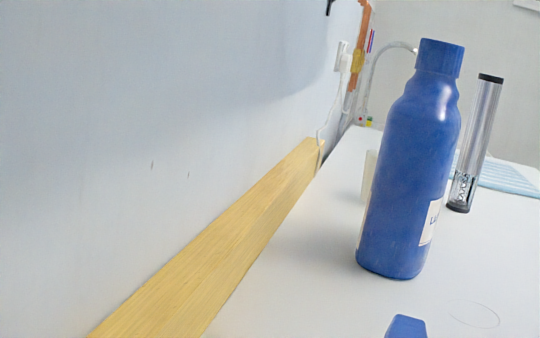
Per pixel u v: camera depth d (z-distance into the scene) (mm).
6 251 231
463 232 869
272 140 774
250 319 497
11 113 215
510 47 2157
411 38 2244
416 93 623
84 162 285
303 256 663
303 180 897
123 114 317
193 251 477
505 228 934
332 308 546
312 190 946
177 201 446
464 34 2191
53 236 269
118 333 333
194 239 503
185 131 427
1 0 191
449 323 554
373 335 507
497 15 2143
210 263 461
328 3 989
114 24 281
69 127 263
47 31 225
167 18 344
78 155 277
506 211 1052
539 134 2200
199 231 526
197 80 426
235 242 515
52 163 254
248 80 575
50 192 258
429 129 592
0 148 213
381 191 627
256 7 538
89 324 330
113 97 300
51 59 234
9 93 210
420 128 595
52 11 225
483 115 933
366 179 924
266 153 754
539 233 942
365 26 1497
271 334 478
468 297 626
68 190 275
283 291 564
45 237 261
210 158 508
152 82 346
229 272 513
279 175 773
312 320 516
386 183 622
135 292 389
